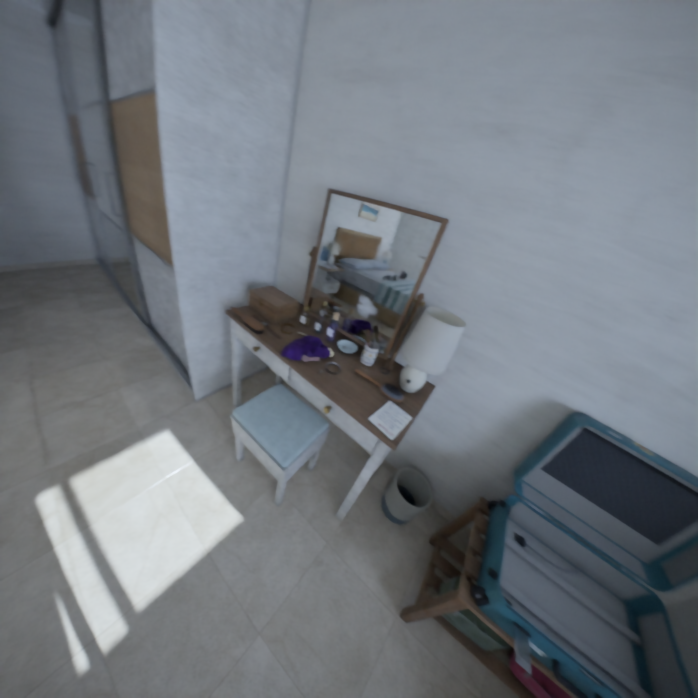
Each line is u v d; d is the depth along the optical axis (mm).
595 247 615
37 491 924
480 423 989
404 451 1314
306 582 925
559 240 662
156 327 1864
